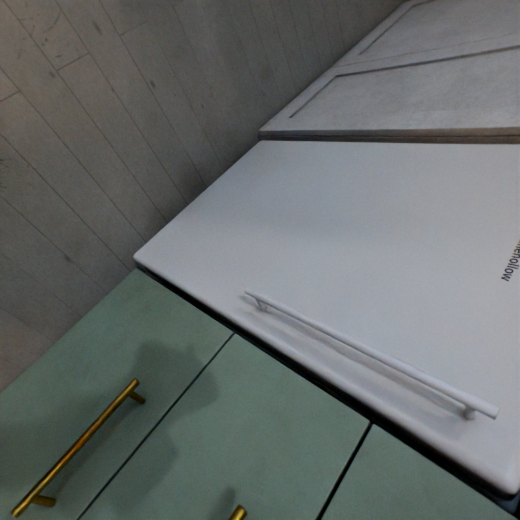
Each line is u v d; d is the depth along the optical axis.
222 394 0.450
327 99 1.021
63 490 0.441
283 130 0.965
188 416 0.446
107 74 0.719
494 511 0.275
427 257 0.475
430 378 0.321
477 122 0.628
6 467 0.507
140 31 0.743
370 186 0.643
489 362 0.350
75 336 0.677
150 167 0.843
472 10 1.063
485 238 0.459
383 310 0.443
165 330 0.584
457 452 0.310
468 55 0.848
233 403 0.434
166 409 0.468
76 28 0.661
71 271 0.773
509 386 0.329
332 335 0.400
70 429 0.510
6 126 0.625
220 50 0.894
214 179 0.992
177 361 0.523
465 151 0.605
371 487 0.315
